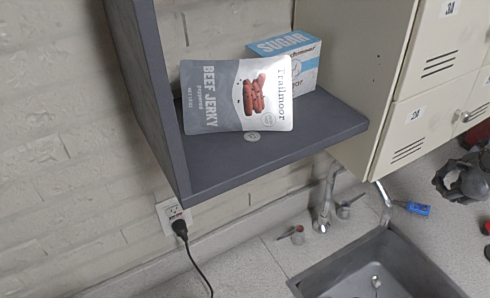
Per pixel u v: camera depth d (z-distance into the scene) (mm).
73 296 700
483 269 829
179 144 333
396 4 393
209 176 413
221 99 461
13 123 446
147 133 452
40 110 457
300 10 562
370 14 435
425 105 504
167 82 287
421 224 952
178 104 539
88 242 653
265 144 458
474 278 811
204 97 463
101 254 689
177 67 528
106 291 733
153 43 261
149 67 270
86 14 418
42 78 436
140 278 769
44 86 444
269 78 461
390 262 988
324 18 516
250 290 815
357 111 523
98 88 484
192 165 428
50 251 614
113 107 517
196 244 806
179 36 506
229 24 531
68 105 475
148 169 623
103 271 723
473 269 831
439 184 803
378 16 424
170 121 312
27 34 394
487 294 777
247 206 868
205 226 821
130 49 321
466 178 693
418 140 564
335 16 494
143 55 267
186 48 523
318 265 861
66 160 521
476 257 857
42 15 390
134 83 386
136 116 511
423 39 400
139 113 454
